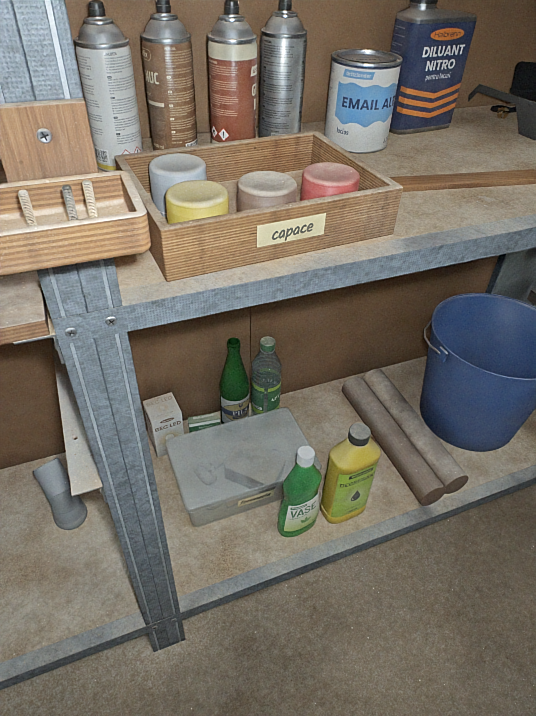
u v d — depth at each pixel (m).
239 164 0.640
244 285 0.491
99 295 0.441
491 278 1.341
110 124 0.637
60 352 0.467
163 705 0.880
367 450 0.901
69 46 0.323
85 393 0.503
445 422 1.145
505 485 1.098
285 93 0.709
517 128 0.875
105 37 0.584
